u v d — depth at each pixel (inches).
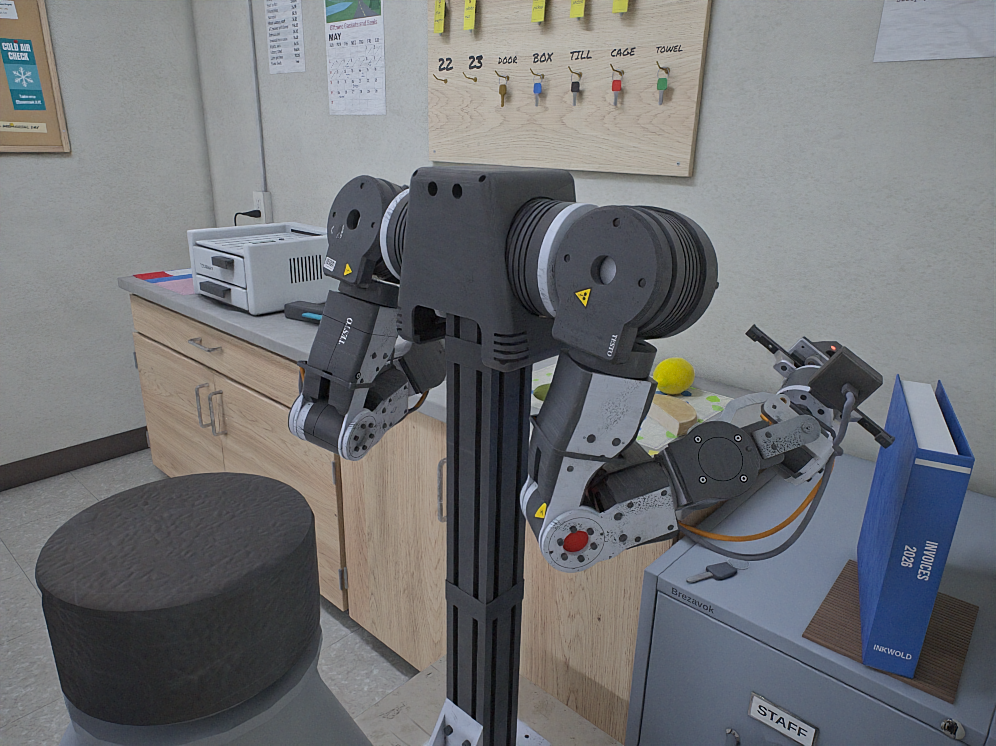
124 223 101.27
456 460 27.46
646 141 55.84
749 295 53.65
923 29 42.28
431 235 23.37
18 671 65.71
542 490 21.86
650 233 18.58
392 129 77.35
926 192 44.15
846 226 47.81
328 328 28.17
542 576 48.34
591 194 61.40
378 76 76.84
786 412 23.10
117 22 94.48
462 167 23.58
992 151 41.39
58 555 3.84
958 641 31.87
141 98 98.95
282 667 4.03
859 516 42.69
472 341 24.90
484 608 27.95
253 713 3.95
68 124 93.11
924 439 28.16
